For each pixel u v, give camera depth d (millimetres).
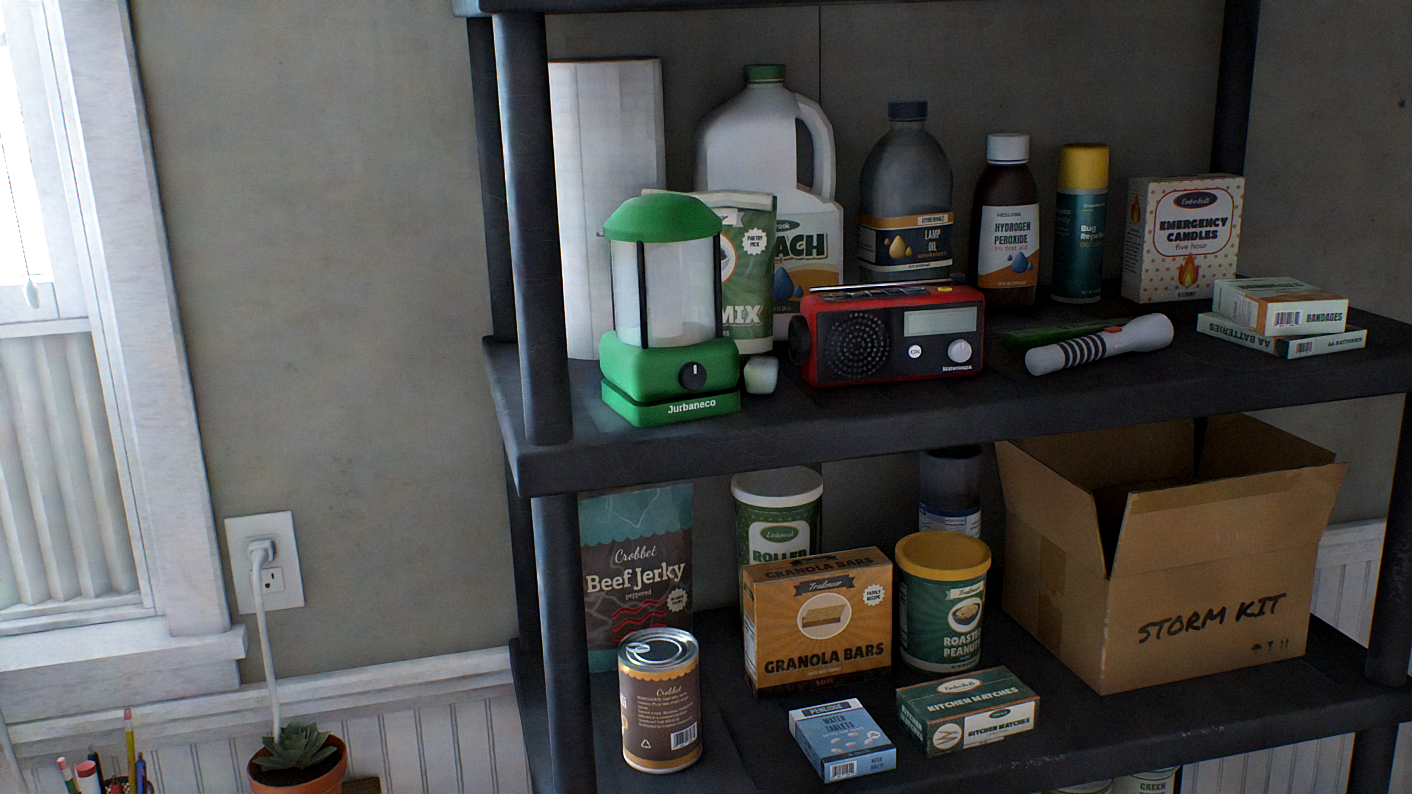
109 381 1260
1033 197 1265
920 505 1358
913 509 1486
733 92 1286
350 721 1379
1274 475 1171
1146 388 1029
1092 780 1138
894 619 1384
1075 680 1246
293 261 1227
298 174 1204
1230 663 1252
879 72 1318
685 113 1280
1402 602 1188
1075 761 1127
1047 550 1283
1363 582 1688
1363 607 1702
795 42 1287
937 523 1338
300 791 1226
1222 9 1395
